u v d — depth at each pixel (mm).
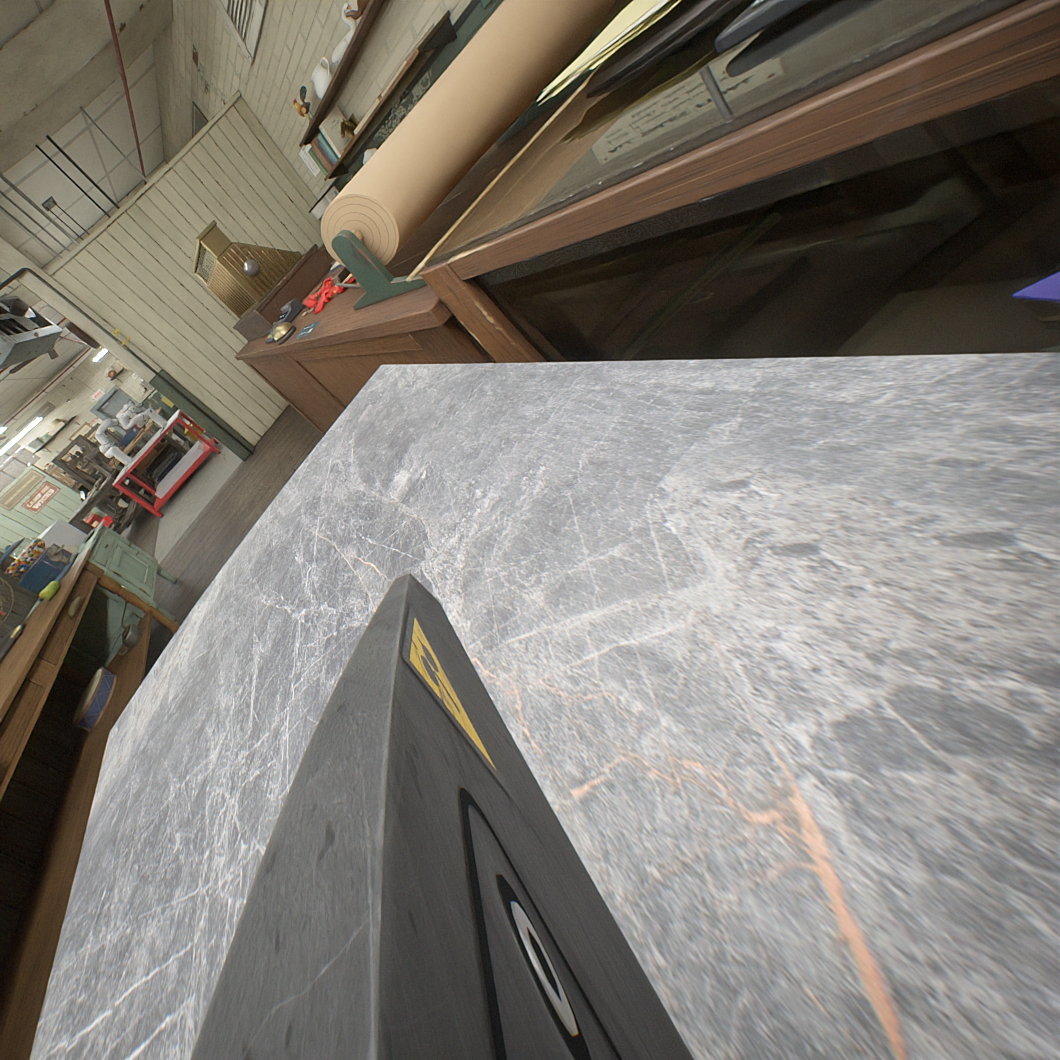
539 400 243
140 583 1799
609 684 151
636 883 134
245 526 1883
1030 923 115
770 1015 121
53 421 7031
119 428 7647
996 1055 112
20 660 1146
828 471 161
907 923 118
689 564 159
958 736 126
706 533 162
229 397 2604
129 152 3536
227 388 2598
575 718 151
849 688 133
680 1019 126
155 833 260
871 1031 116
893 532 147
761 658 141
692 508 168
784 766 131
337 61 1847
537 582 178
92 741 1344
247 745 237
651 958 130
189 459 3344
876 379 174
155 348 2423
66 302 2219
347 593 243
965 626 134
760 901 125
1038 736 123
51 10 2201
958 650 132
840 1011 118
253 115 2626
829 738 131
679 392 201
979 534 142
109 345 2300
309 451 1928
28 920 1113
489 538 202
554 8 464
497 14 499
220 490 2578
